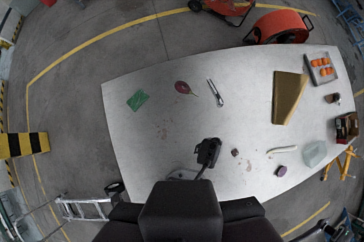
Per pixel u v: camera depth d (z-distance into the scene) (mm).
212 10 1567
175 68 712
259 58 703
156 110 710
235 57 706
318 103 685
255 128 695
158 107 710
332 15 1551
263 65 701
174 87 710
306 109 687
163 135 706
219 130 700
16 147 963
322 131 679
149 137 707
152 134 707
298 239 247
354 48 1514
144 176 703
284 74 649
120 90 717
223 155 696
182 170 653
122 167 707
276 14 902
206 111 703
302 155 682
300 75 606
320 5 1567
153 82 713
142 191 702
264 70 700
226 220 65
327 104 682
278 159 687
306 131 684
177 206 51
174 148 703
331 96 668
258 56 703
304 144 683
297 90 614
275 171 685
